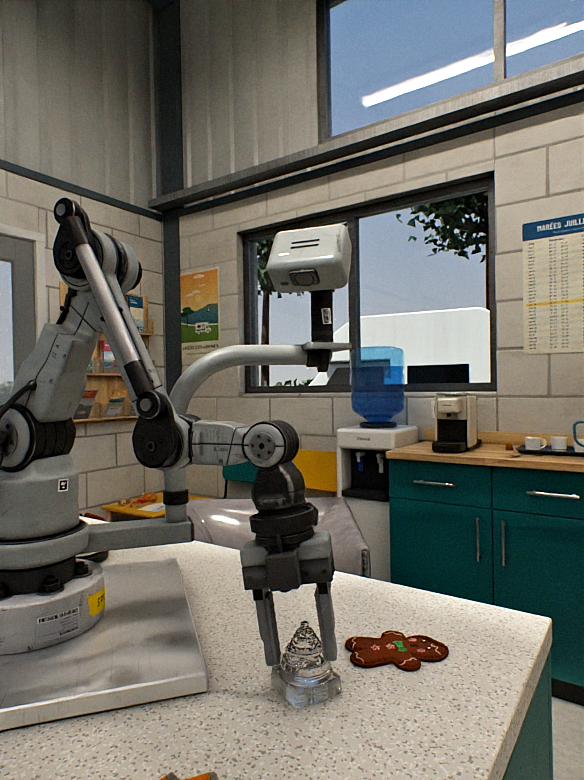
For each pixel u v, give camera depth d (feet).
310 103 10.233
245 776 1.185
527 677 1.571
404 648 1.707
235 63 11.297
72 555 1.794
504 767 1.306
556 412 7.646
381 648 1.708
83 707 1.408
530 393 7.843
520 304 7.903
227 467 10.855
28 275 9.708
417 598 2.147
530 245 7.802
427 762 1.220
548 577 6.337
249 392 11.226
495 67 8.268
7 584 1.726
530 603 6.458
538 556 6.396
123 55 11.802
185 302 11.954
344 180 9.571
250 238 11.137
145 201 12.181
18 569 1.738
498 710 1.408
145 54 12.319
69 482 1.828
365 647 1.718
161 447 1.514
